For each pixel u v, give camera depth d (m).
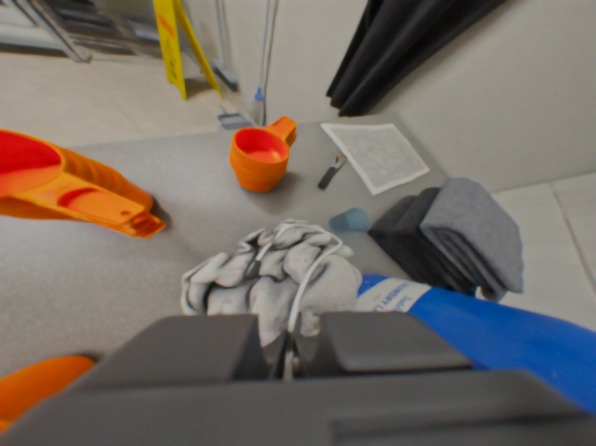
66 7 0.828
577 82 0.339
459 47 0.411
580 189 0.365
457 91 0.462
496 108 0.434
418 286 0.189
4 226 0.130
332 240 0.267
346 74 0.559
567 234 0.279
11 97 0.783
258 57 0.871
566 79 0.345
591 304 0.184
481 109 0.453
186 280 0.153
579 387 0.073
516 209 0.411
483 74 0.413
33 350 0.116
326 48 0.619
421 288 0.182
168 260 0.167
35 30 0.833
